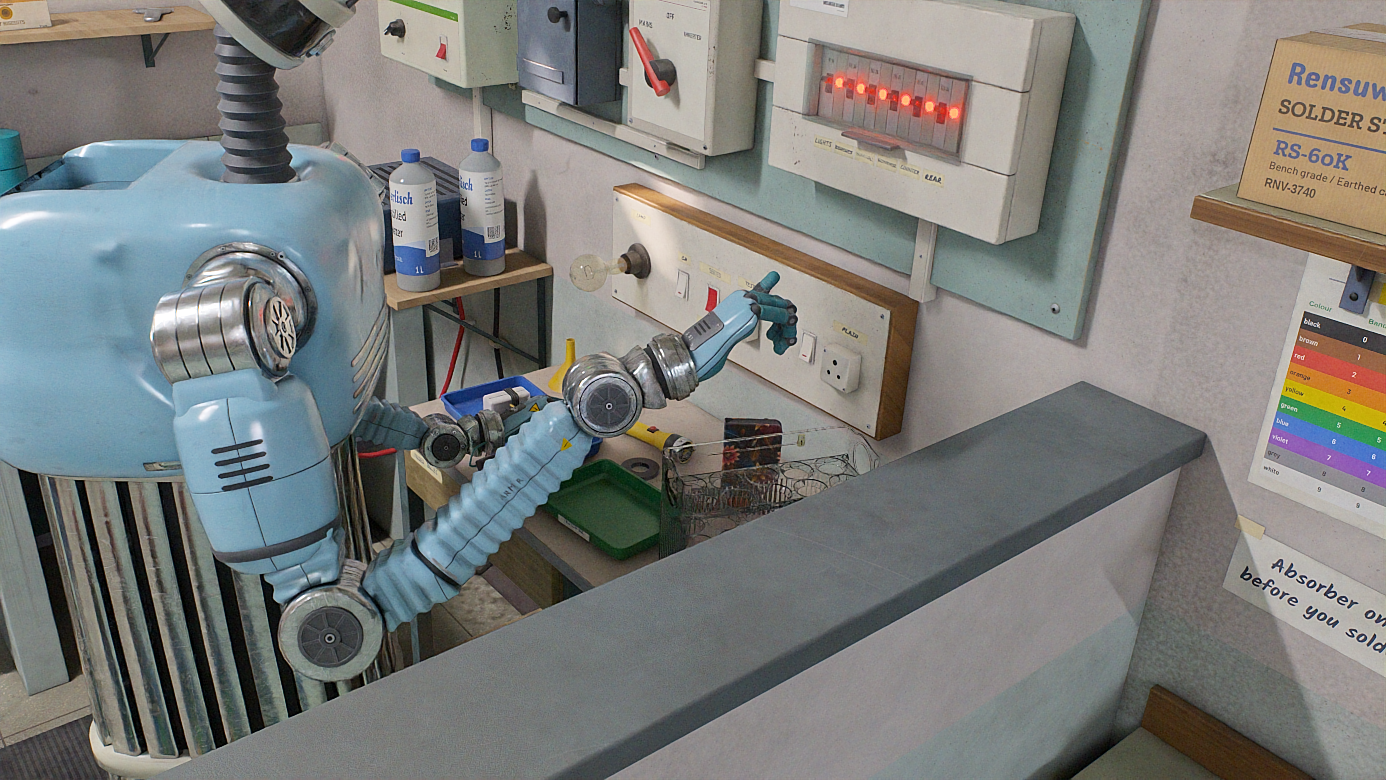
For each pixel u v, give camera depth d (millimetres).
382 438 1616
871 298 1546
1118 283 1309
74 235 1066
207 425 987
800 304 1653
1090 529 1217
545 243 2263
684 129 1675
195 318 985
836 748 1051
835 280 1596
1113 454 1216
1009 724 1270
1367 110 890
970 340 1496
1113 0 1210
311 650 1049
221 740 1386
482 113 2284
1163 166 1233
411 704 841
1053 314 1364
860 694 1042
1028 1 1287
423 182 2099
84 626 1293
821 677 990
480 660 886
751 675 888
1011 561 1132
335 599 1046
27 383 1112
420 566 1065
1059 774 1418
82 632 1313
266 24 1066
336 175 1217
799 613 954
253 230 1072
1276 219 936
